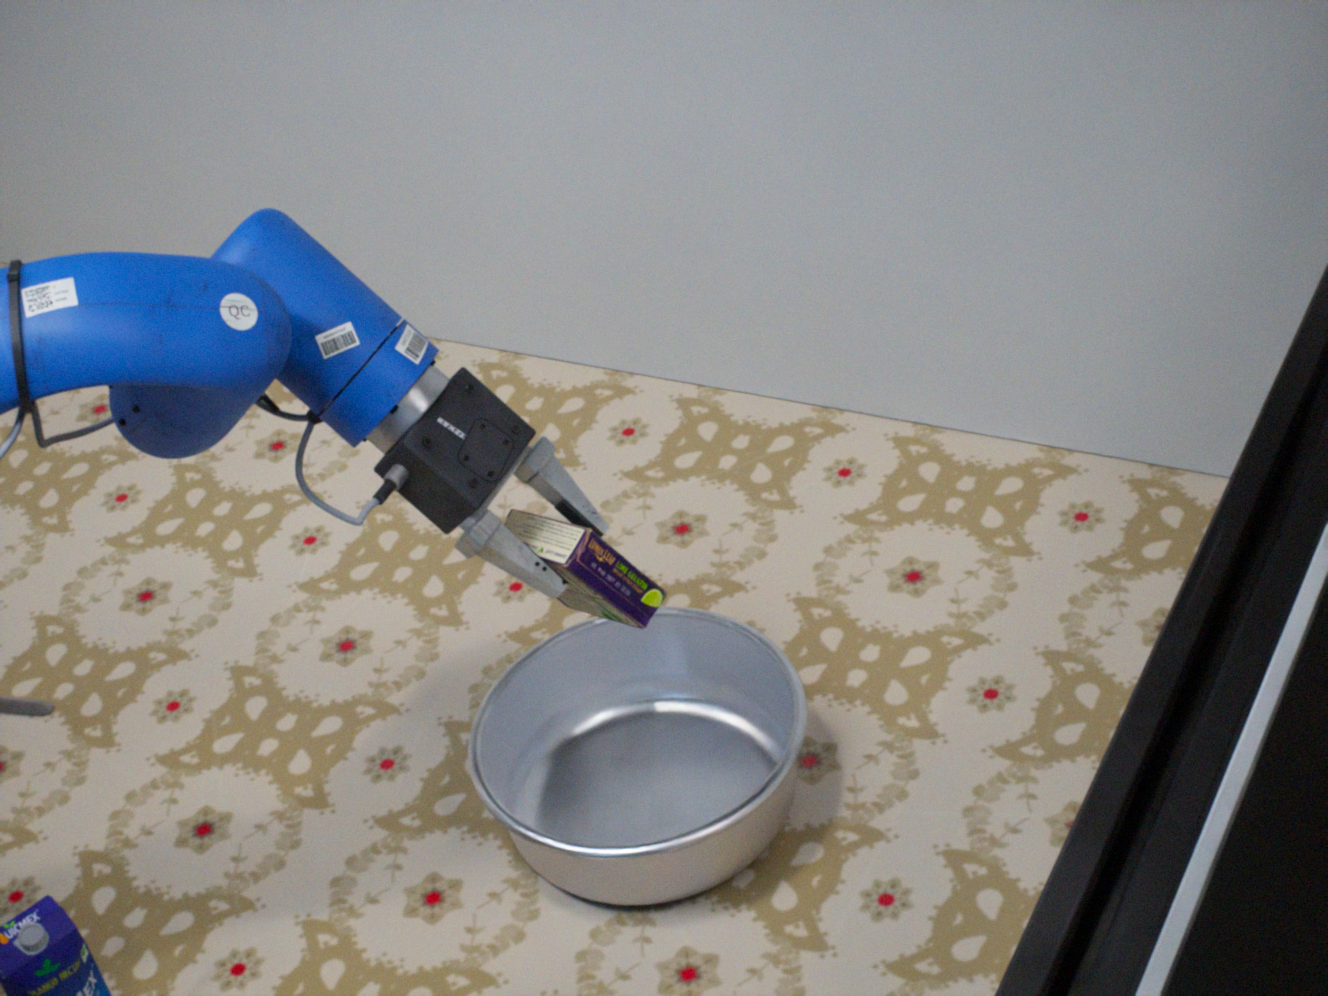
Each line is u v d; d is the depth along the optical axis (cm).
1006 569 168.3
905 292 174.4
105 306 122.4
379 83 185.2
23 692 175.8
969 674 161.0
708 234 179.6
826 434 183.1
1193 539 167.4
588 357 194.4
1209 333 164.2
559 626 171.5
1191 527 168.4
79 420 201.2
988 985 141.2
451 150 186.3
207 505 189.3
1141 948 54.2
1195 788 57.6
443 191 189.7
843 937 145.7
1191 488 171.5
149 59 195.5
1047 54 155.7
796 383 185.4
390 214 194.2
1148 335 166.7
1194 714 60.3
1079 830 57.2
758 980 144.3
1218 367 165.7
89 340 121.9
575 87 176.3
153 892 158.2
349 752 165.2
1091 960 55.1
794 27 163.6
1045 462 176.3
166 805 164.3
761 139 171.3
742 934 147.2
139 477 193.6
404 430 135.8
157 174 204.3
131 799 165.3
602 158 179.6
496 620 173.1
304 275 133.8
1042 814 150.6
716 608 170.2
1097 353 169.8
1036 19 154.4
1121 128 156.8
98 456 196.8
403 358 135.0
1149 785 58.8
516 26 175.1
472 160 186.0
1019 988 54.0
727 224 178.1
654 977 145.8
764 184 173.9
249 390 126.8
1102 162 159.2
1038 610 164.6
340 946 151.9
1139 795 58.3
